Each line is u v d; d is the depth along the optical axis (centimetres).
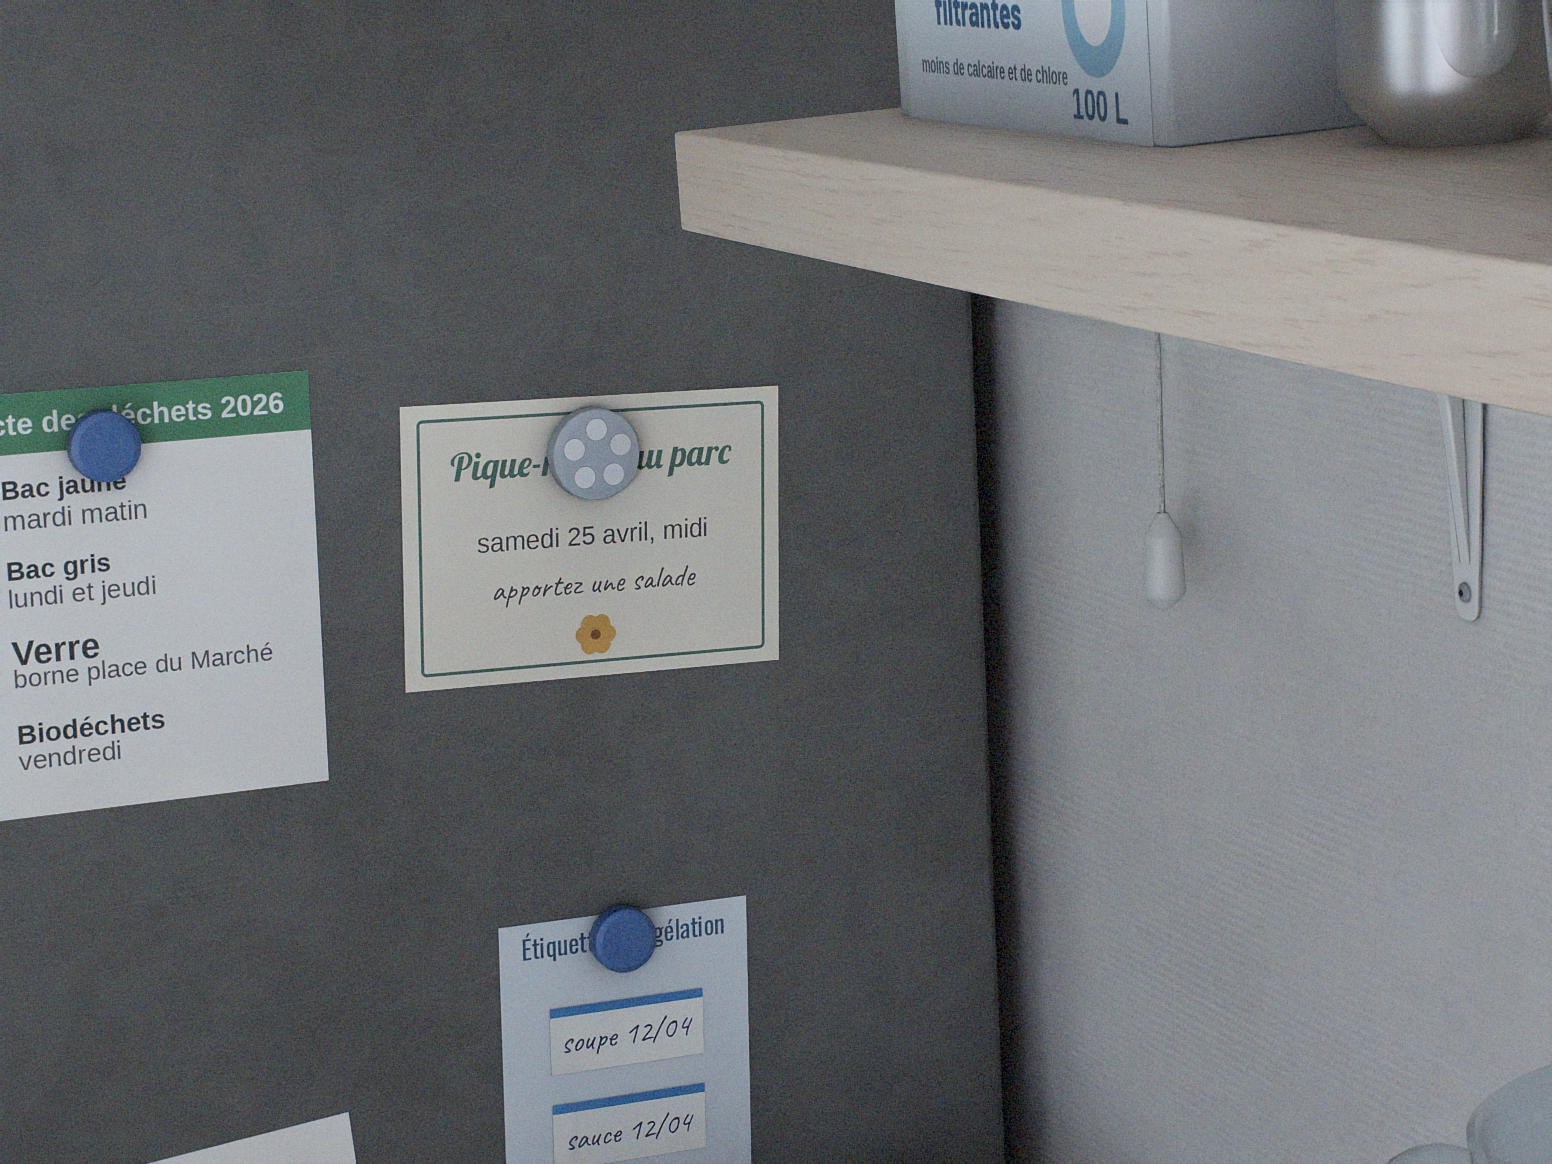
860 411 138.8
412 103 129.9
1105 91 98.6
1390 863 120.8
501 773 135.5
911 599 141.0
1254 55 96.4
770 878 140.6
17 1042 129.9
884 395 139.1
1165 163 92.4
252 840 132.1
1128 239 85.2
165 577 129.1
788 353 137.3
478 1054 137.0
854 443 138.9
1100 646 138.2
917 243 95.9
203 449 128.9
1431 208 79.6
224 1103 133.3
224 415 129.0
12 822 128.5
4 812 128.2
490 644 134.4
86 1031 130.8
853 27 136.1
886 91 137.1
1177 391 130.2
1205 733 131.4
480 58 130.6
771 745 139.7
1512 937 114.6
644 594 136.5
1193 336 83.0
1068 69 100.4
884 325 138.6
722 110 134.6
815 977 142.1
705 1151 141.4
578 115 132.4
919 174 95.2
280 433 129.9
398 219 130.4
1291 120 97.1
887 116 111.0
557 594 135.1
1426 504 116.1
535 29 131.2
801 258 136.8
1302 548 123.5
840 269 137.5
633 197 133.8
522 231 132.3
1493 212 78.2
